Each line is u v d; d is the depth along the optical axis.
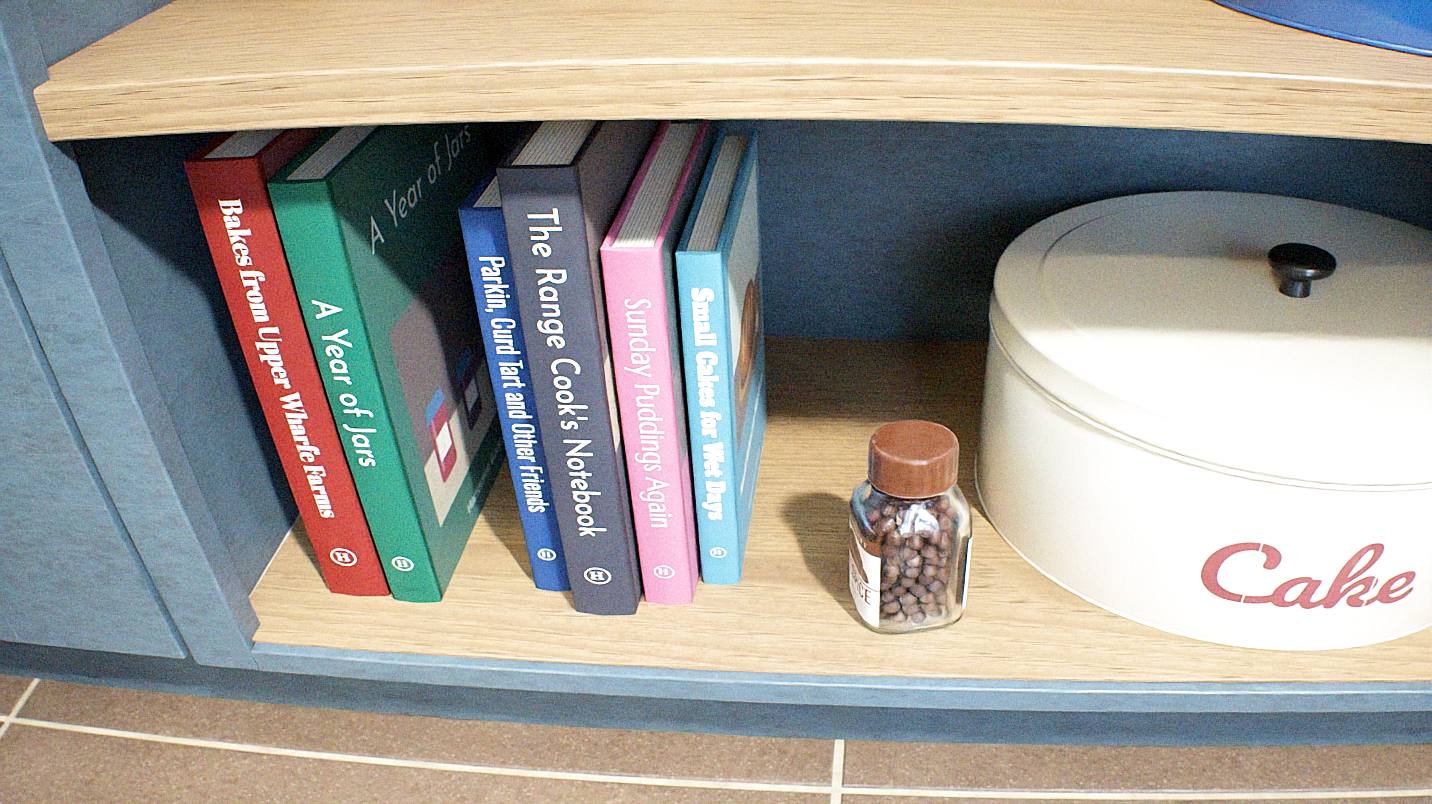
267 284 0.448
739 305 0.516
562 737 0.640
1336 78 0.327
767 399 0.693
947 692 0.506
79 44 0.403
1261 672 0.499
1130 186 0.665
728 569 0.555
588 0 0.409
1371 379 0.471
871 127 0.657
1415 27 0.343
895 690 0.508
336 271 0.440
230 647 0.532
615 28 0.375
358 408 0.481
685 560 0.533
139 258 0.458
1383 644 0.508
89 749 0.630
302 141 0.449
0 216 0.388
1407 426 0.445
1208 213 0.610
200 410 0.512
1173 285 0.542
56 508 0.478
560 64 0.347
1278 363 0.483
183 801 0.600
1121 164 0.657
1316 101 0.331
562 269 0.429
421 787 0.611
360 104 0.359
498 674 0.524
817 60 0.340
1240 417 0.454
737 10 0.389
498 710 0.643
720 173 0.524
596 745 0.635
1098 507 0.510
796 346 0.742
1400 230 0.597
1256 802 0.582
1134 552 0.509
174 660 0.645
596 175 0.434
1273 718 0.597
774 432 0.665
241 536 0.552
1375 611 0.494
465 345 0.578
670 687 0.519
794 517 0.602
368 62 0.356
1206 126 0.341
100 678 0.667
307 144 0.454
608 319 0.455
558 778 0.617
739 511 0.546
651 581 0.542
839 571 0.567
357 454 0.498
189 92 0.360
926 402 0.686
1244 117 0.337
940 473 0.477
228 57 0.374
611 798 0.604
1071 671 0.506
